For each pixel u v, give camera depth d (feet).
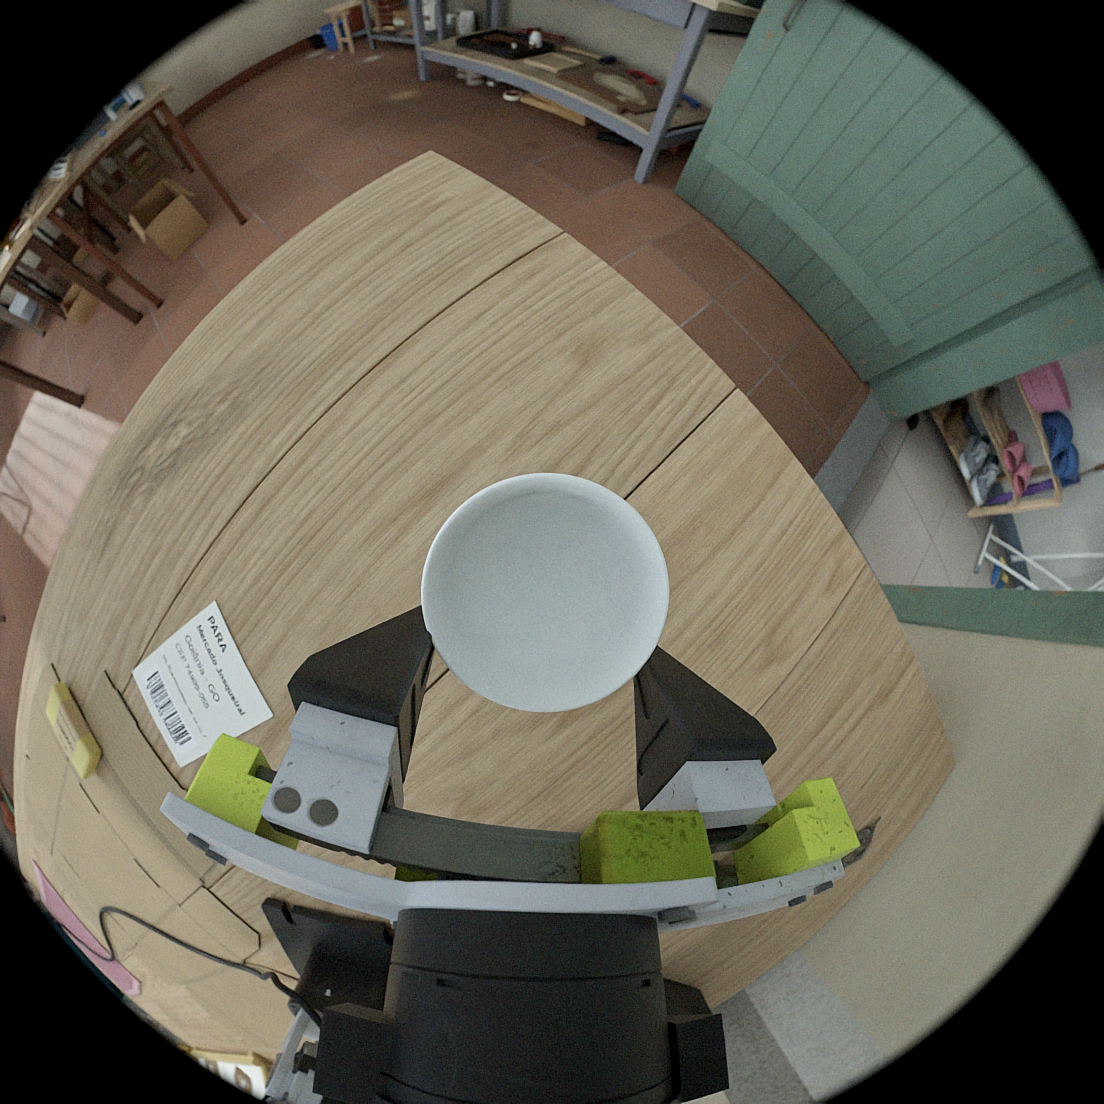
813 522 0.721
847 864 0.689
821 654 0.713
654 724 0.349
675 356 0.710
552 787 0.661
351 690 0.256
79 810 0.507
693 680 0.376
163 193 2.621
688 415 0.706
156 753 0.581
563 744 0.665
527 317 0.690
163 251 3.187
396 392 0.666
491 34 2.855
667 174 3.796
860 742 0.718
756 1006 0.587
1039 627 0.704
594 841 0.206
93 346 3.041
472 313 0.682
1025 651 0.744
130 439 0.608
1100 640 0.386
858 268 2.719
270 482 0.641
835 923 0.692
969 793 0.646
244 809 0.197
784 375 3.756
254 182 3.341
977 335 2.071
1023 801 0.426
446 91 3.633
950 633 1.182
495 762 0.655
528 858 0.214
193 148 1.744
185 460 0.624
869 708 0.722
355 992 0.461
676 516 0.696
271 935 0.577
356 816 0.200
